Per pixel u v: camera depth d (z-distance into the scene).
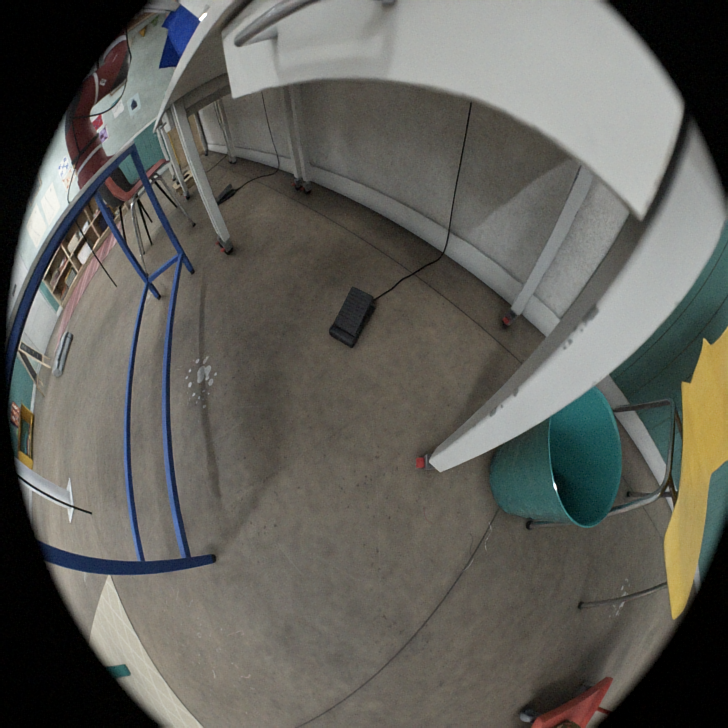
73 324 0.859
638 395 0.484
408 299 0.815
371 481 0.571
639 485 0.469
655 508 0.390
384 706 0.274
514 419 0.202
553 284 0.637
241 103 1.069
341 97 0.706
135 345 0.596
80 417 0.521
